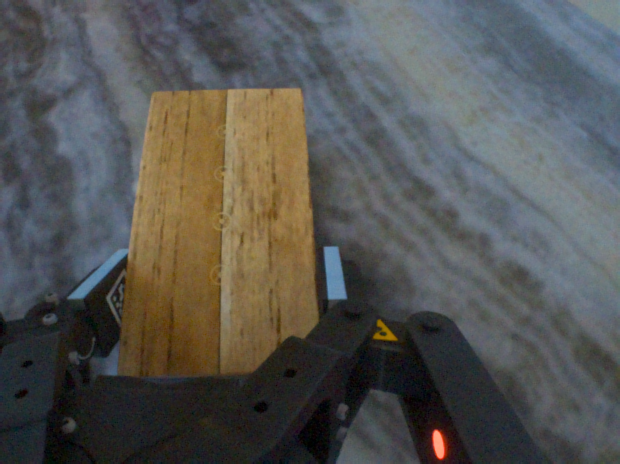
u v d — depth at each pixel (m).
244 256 0.127
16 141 0.169
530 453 0.053
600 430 0.134
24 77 0.185
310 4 0.220
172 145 0.142
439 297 0.153
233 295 0.121
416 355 0.079
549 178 0.181
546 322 0.151
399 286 0.153
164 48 0.198
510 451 0.054
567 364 0.144
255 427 0.055
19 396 0.059
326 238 0.160
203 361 0.112
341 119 0.185
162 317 0.117
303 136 0.148
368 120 0.186
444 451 0.063
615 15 0.538
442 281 0.155
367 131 0.183
